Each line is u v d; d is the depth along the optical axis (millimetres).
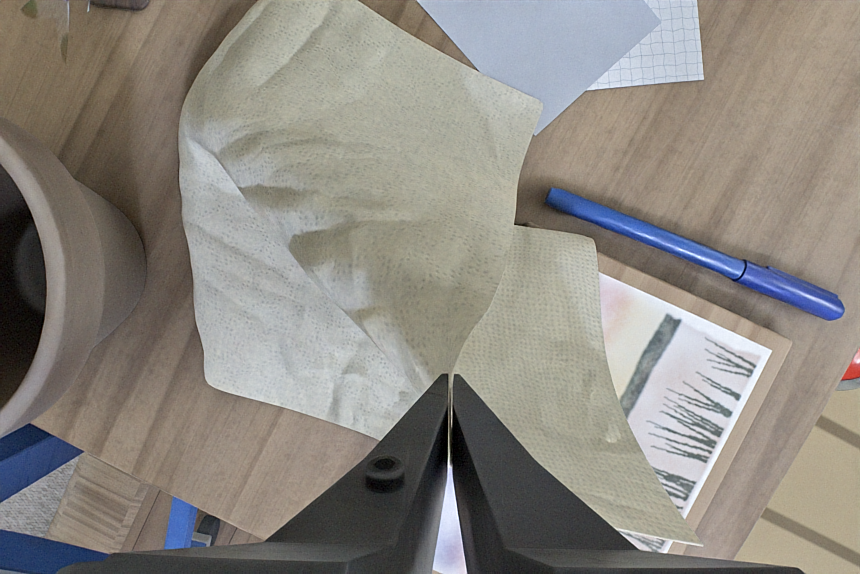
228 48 223
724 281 257
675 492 255
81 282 166
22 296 249
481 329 196
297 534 72
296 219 172
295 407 262
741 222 255
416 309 139
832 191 253
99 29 246
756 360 249
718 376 249
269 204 182
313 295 255
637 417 251
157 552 52
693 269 257
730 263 246
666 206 254
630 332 247
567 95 248
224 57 221
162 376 261
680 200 254
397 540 70
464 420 102
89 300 171
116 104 249
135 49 247
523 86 247
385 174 178
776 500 1095
